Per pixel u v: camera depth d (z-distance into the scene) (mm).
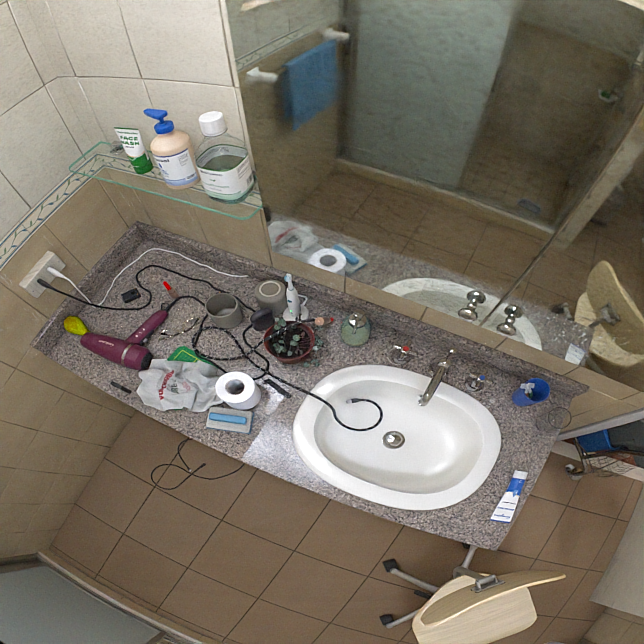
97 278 1239
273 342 1119
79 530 1628
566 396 1112
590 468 1767
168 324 1220
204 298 1257
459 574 1186
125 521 1671
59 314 1149
